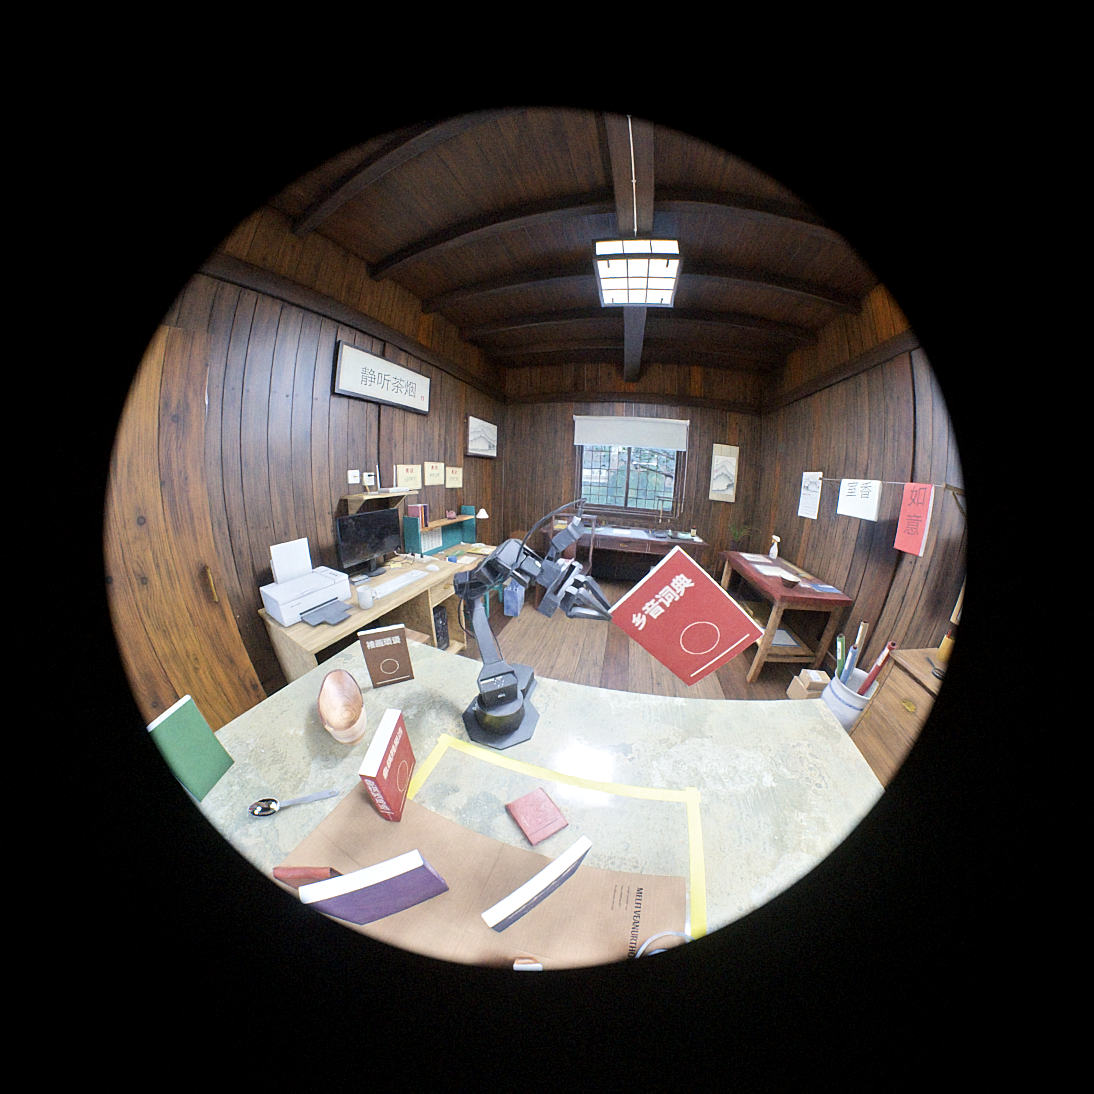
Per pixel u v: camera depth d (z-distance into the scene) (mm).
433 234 1043
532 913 198
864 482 901
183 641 512
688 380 2842
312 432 1237
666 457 3199
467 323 2253
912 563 688
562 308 1991
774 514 2422
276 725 461
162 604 448
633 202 634
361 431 1583
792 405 1940
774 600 1450
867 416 993
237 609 892
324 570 1241
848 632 1140
